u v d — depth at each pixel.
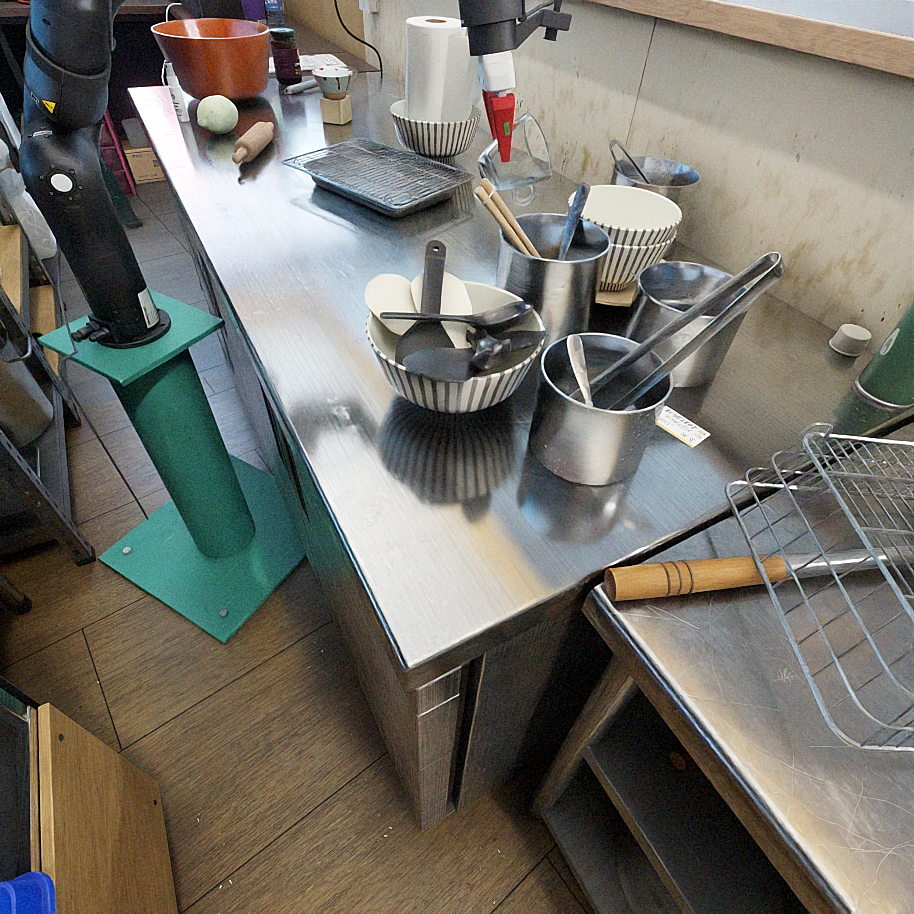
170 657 1.205
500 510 0.516
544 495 0.532
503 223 0.571
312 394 0.621
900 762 0.387
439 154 1.118
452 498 0.524
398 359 0.567
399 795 1.041
